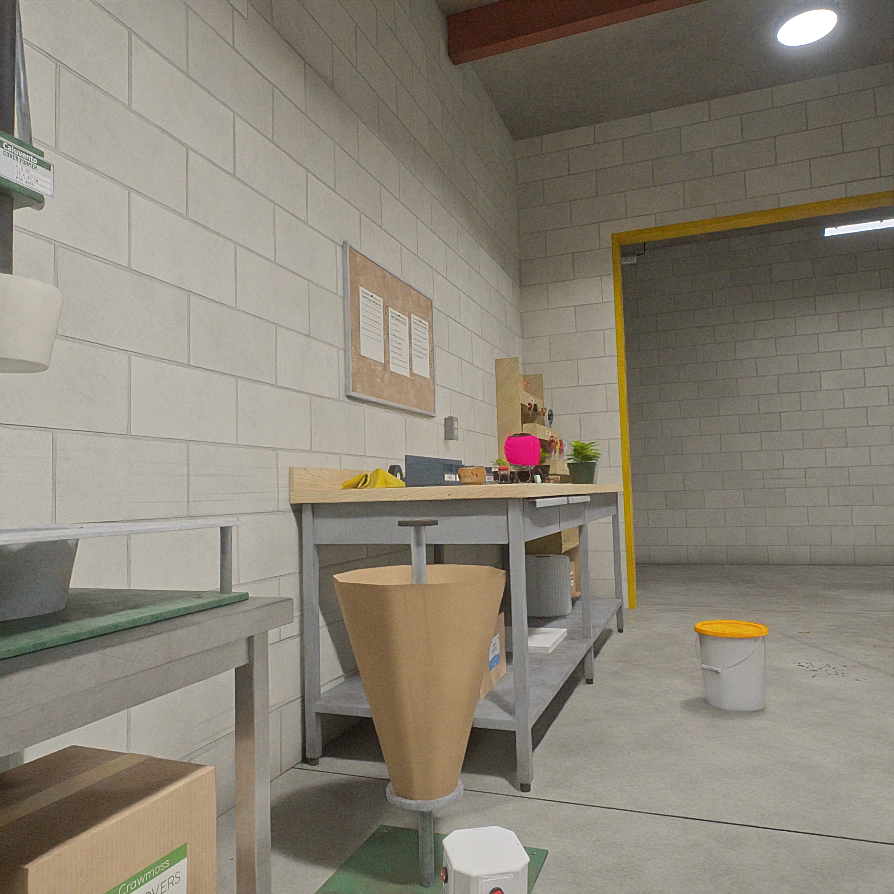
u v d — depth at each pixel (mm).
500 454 4575
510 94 4812
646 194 5076
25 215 1433
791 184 4739
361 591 1414
